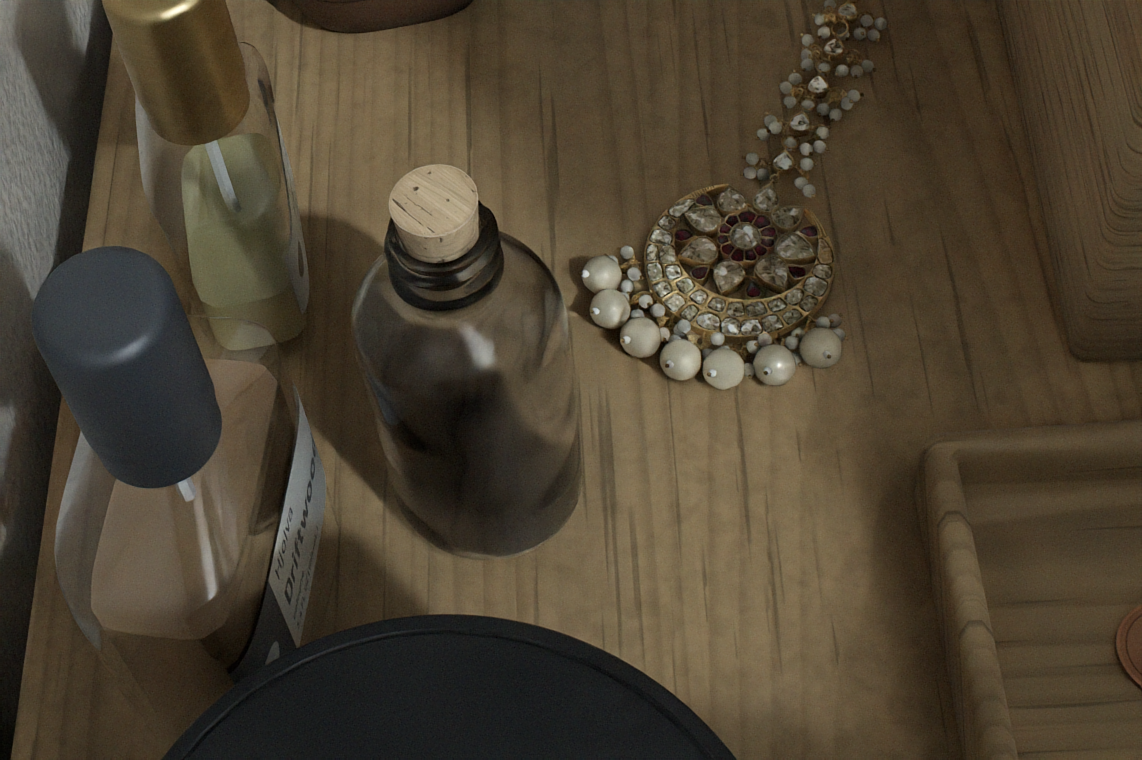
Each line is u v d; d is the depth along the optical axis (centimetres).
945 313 38.8
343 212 43.8
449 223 30.6
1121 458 34.3
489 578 37.2
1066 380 37.3
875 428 37.5
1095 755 32.1
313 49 47.3
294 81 46.8
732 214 41.2
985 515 35.4
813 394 38.3
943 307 38.9
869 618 35.0
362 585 37.6
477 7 47.1
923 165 41.3
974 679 31.8
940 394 37.7
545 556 37.2
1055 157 38.1
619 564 36.8
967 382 37.7
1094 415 36.7
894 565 35.6
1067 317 37.6
